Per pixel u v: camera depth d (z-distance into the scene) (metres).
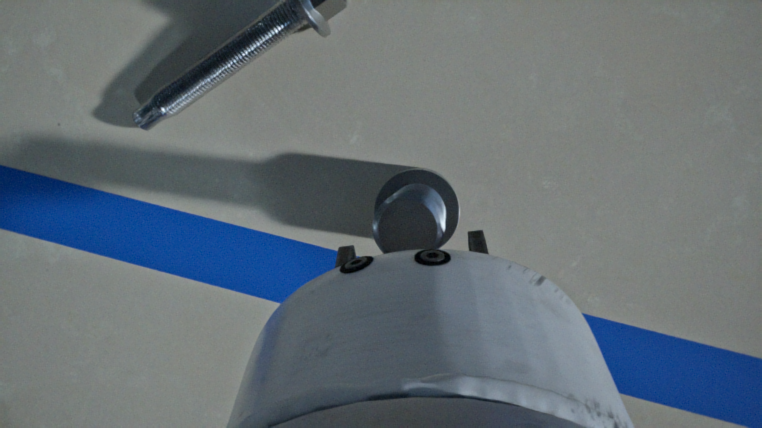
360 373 0.089
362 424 0.064
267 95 0.223
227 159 0.227
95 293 0.238
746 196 0.206
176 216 0.231
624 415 0.092
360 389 0.069
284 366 0.099
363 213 0.222
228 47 0.208
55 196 0.236
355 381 0.087
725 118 0.204
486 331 0.095
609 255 0.213
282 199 0.226
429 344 0.092
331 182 0.223
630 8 0.205
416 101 0.216
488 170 0.215
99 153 0.233
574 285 0.215
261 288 0.230
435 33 0.213
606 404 0.089
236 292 0.231
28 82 0.234
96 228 0.236
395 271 0.111
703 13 0.202
